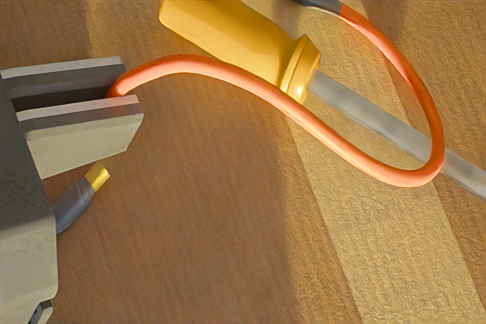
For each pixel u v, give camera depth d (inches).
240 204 22.33
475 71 22.54
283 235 22.17
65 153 19.33
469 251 21.92
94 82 19.61
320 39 22.84
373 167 19.45
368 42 22.77
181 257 22.20
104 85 19.75
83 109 19.18
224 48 22.05
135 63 22.96
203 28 22.07
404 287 21.86
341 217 22.17
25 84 18.78
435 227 22.04
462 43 22.66
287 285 21.99
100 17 23.18
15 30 23.23
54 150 19.08
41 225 17.34
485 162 22.21
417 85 22.18
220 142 22.57
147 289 22.13
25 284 17.34
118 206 22.46
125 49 23.02
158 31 23.05
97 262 22.28
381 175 19.58
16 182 17.41
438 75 22.57
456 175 21.56
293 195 22.30
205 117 22.68
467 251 21.92
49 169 19.46
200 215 22.33
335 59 22.75
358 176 22.30
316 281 21.98
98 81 19.65
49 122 18.70
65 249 22.36
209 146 22.57
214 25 22.02
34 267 17.38
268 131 22.56
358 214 22.16
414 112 22.46
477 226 21.99
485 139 22.29
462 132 22.34
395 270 21.93
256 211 22.29
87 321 22.08
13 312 17.47
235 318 21.94
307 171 22.37
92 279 22.22
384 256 21.99
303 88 21.81
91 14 23.20
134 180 22.53
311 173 22.36
